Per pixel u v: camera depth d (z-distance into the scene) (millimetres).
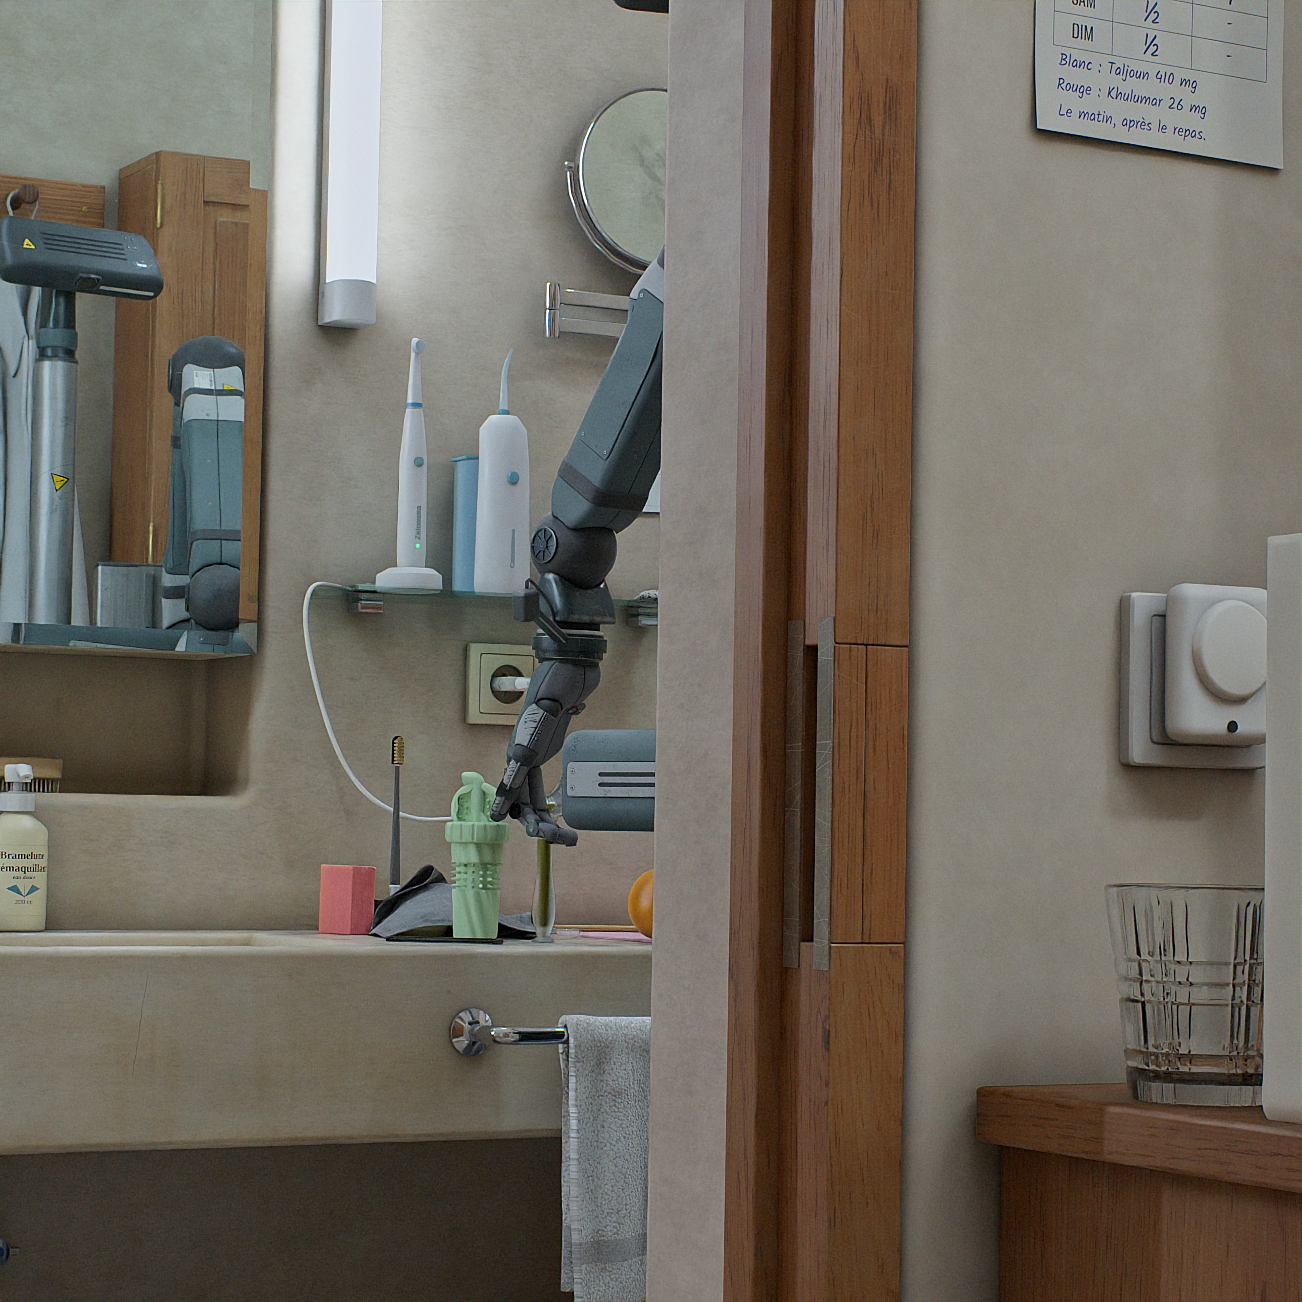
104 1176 3167
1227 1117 1376
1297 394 1633
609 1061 2898
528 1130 2940
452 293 3378
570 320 3408
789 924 1522
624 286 3474
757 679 1533
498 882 3378
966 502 1536
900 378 1521
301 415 3294
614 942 3081
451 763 3358
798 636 1526
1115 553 1576
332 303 3274
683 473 1712
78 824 3168
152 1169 3190
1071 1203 1476
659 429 2866
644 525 3475
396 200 3352
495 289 3402
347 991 2861
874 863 1505
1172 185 1600
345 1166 3286
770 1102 1523
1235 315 1616
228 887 3238
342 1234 3282
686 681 1700
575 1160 2877
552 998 2956
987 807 1535
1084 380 1571
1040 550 1555
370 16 3284
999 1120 1501
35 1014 2728
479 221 3396
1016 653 1546
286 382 3287
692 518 1701
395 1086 2879
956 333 1537
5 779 3094
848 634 1503
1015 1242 1512
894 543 1516
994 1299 1527
